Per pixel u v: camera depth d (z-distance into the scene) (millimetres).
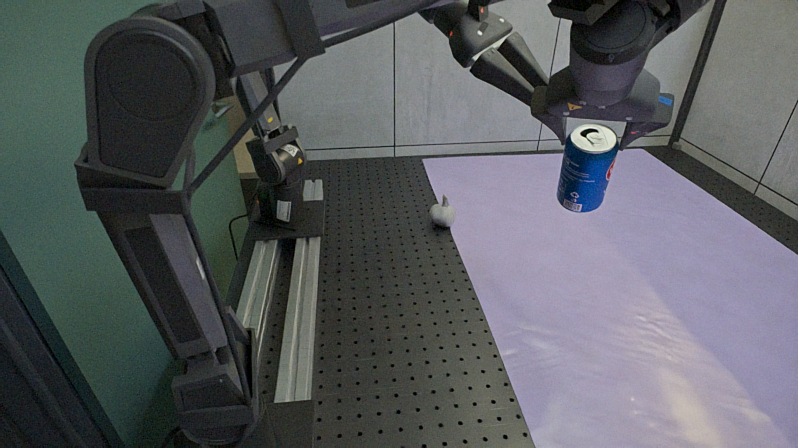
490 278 804
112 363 933
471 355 653
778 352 653
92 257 865
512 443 536
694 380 612
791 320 710
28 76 705
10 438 923
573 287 782
